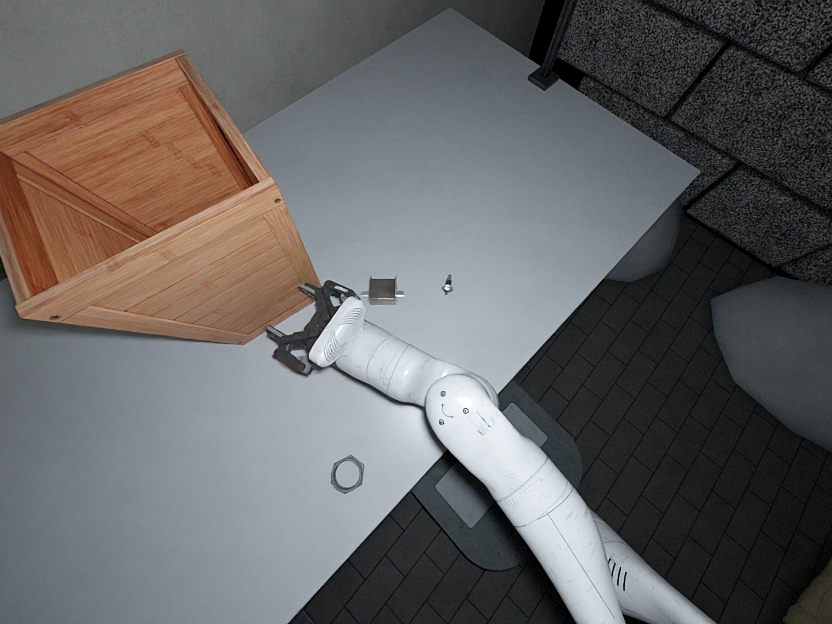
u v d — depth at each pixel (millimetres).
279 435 518
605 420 1252
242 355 560
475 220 661
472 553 848
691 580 1086
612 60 1345
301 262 448
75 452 504
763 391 1245
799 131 1126
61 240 334
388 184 687
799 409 1180
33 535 467
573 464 925
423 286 610
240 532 474
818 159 1144
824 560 1113
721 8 1051
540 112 766
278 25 737
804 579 1094
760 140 1214
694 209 1533
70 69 545
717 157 1337
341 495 492
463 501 879
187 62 356
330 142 722
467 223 659
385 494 494
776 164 1231
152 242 280
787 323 1167
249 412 529
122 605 443
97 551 462
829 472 1207
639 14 1187
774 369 1186
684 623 272
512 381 999
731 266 1490
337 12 818
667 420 1257
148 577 454
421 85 787
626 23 1230
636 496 1167
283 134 727
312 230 646
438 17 875
